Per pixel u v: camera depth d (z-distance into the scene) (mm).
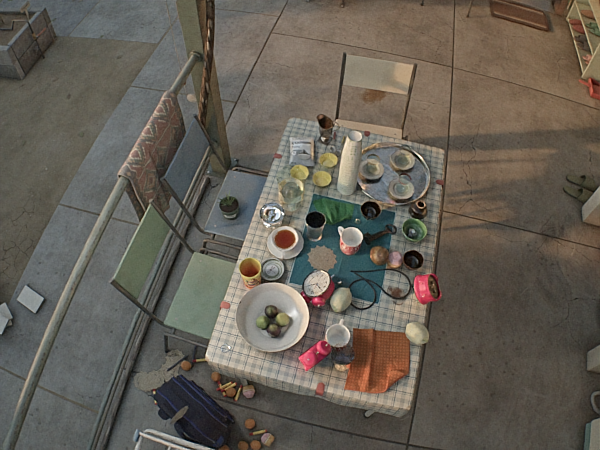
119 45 3655
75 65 3536
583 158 3102
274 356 1627
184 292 2059
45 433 2084
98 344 2362
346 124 2586
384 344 1653
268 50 3592
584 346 2374
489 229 2774
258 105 3269
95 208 2808
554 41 3851
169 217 2782
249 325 1668
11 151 3058
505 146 3127
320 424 2189
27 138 3121
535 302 2523
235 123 3178
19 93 3384
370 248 1850
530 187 2948
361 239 1792
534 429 2144
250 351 1635
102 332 2398
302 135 2152
